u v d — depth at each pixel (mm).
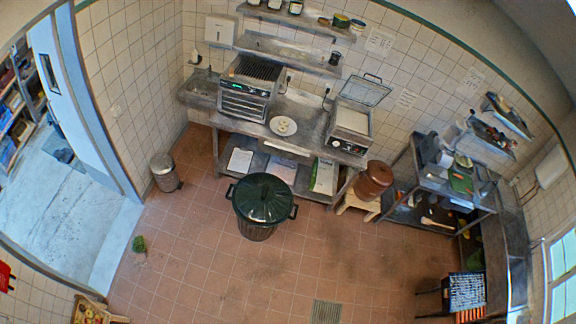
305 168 2656
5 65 1233
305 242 2363
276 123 1958
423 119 2151
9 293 366
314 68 1726
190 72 2277
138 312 1579
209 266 2018
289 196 1961
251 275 2058
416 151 2172
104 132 1343
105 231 1908
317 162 2611
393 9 1458
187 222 2213
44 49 807
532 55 1187
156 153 2247
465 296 1553
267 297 1966
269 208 1833
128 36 1236
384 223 2680
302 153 1904
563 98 1232
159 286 1784
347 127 1867
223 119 1875
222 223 2295
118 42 1165
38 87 2352
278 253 2239
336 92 2167
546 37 502
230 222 2321
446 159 1842
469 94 1782
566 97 1192
